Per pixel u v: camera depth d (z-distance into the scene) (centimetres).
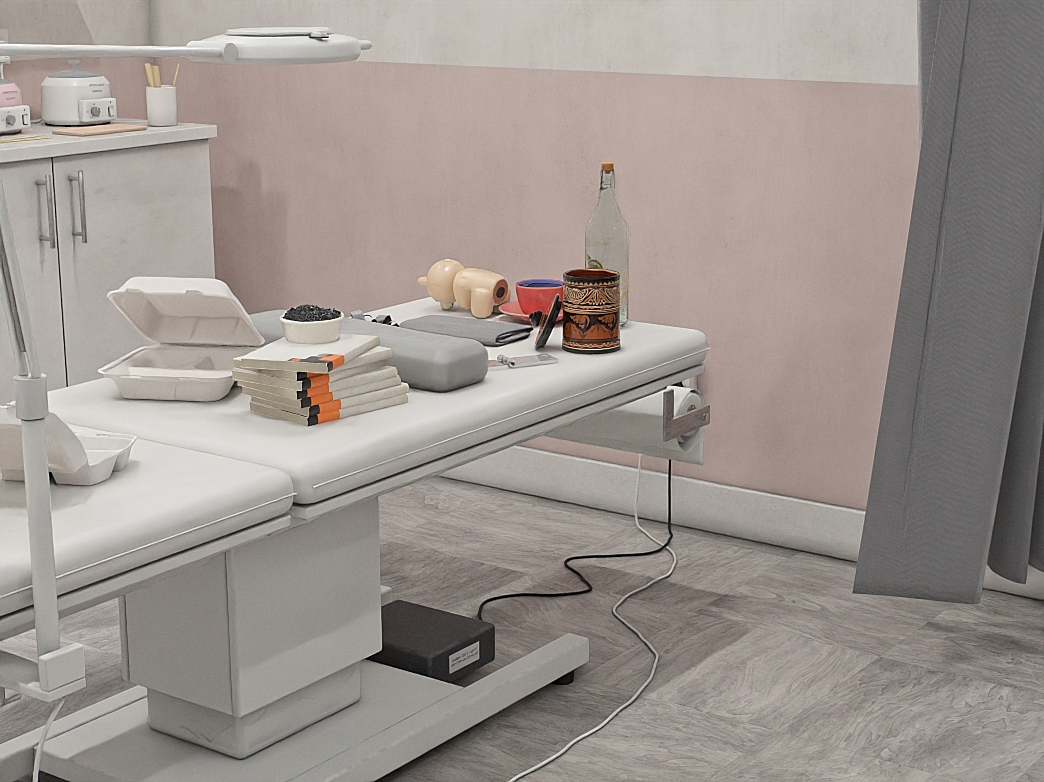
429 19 450.9
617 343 334.5
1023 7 319.6
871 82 386.3
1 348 418.5
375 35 461.8
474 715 319.1
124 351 448.8
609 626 372.0
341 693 313.2
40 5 476.4
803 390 410.0
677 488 433.1
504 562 410.5
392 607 354.7
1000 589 389.9
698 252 418.9
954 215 329.0
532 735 321.3
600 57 424.2
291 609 295.9
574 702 335.0
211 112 500.4
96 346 441.4
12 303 213.5
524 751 315.0
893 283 392.2
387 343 309.5
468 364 306.4
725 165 410.4
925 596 341.6
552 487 454.9
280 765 294.0
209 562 267.3
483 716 321.4
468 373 306.7
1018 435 346.1
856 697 336.7
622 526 435.3
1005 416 333.7
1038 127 322.0
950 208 328.7
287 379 282.2
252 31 237.6
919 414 335.8
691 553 415.9
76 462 247.4
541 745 317.3
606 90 424.9
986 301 330.8
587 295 329.7
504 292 366.6
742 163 407.8
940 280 331.4
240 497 253.3
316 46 235.0
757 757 312.3
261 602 289.9
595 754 313.7
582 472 448.6
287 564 293.7
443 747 316.7
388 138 465.8
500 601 386.3
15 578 223.0
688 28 409.2
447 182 457.4
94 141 429.8
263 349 289.0
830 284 400.9
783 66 397.4
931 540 340.0
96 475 253.5
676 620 375.1
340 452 271.0
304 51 234.2
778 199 404.3
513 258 450.0
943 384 335.2
